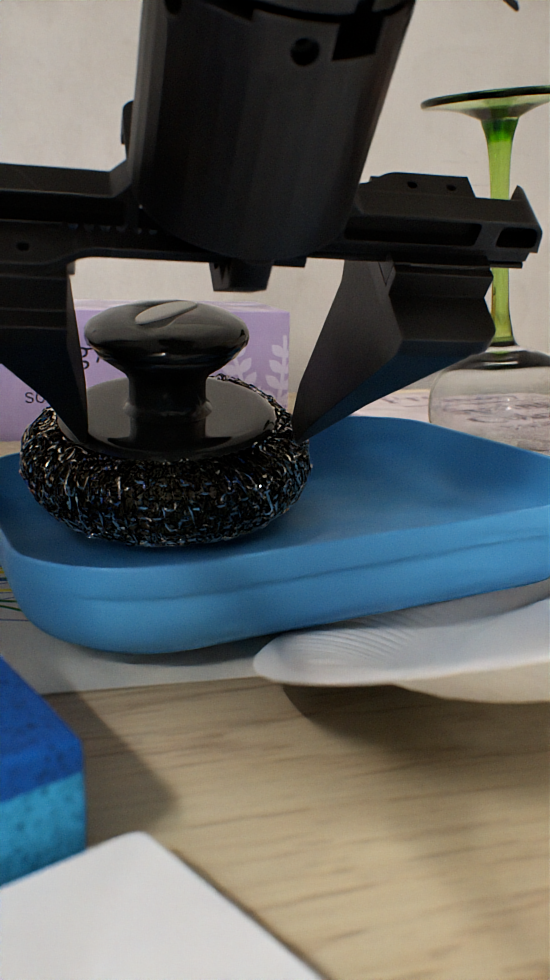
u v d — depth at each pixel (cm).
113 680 23.7
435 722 22.1
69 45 64.7
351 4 18.6
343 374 29.4
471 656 22.9
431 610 28.1
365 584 24.5
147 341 30.3
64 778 15.4
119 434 31.5
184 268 70.4
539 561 26.4
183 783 19.4
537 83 75.2
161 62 20.5
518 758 20.6
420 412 61.7
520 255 27.7
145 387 32.2
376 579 24.5
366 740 21.2
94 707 22.5
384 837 17.7
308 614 24.2
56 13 64.1
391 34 19.9
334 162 21.7
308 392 31.8
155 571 22.3
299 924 15.4
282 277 72.7
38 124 65.3
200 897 14.5
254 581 23.1
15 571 24.0
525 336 80.0
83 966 13.5
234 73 19.6
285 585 23.6
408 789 19.3
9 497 36.3
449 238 27.1
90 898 14.6
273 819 18.2
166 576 22.4
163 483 30.4
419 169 74.0
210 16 18.9
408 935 15.2
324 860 17.0
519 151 76.1
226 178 21.4
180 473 30.4
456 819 18.4
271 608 23.6
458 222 27.0
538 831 18.0
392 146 72.9
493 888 16.4
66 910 14.4
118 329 30.9
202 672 24.3
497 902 16.1
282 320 53.7
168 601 22.6
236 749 20.7
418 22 71.4
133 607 22.6
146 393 32.3
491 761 20.5
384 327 27.2
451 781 19.7
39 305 23.8
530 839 17.8
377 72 20.4
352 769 20.0
